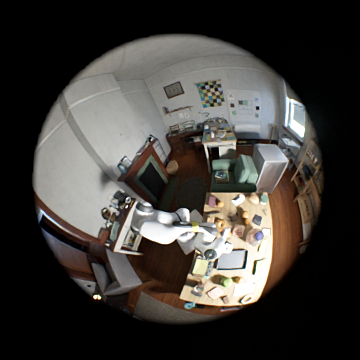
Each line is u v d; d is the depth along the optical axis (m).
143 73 1.247
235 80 1.160
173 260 1.195
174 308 0.465
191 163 2.683
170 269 1.086
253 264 0.385
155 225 0.408
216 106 1.982
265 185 1.171
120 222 1.145
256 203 0.702
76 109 0.437
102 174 1.213
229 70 0.978
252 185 1.010
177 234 0.404
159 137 2.658
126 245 1.416
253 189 0.977
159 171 2.155
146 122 2.100
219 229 0.715
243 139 2.429
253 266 0.371
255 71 0.618
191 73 1.369
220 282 0.375
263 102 1.248
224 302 0.209
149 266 1.183
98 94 0.625
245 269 0.390
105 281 0.536
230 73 1.044
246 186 1.041
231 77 1.134
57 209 0.449
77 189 0.805
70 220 0.616
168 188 2.336
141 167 1.643
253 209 0.716
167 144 3.086
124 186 1.416
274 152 0.878
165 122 2.820
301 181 0.781
